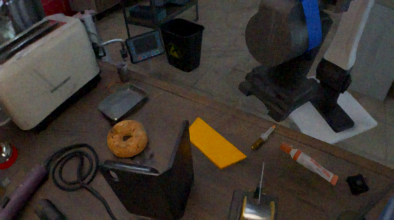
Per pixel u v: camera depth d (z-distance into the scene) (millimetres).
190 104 564
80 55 539
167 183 284
